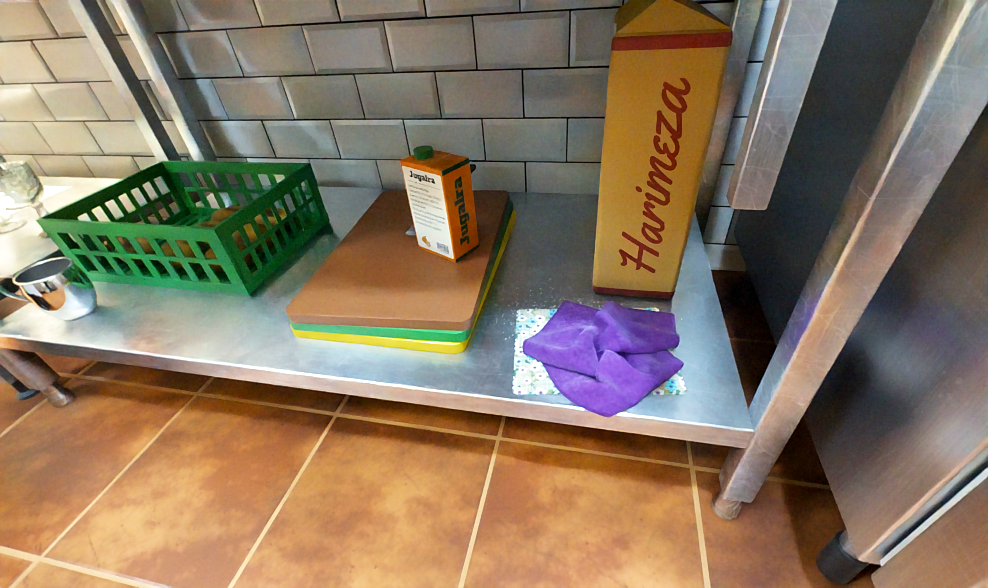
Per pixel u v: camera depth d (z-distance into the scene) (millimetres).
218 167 1012
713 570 609
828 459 545
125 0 975
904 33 468
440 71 992
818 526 645
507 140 1054
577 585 606
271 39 1021
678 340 635
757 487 590
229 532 695
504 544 654
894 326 446
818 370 447
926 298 406
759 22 816
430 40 952
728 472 607
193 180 1054
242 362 680
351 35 979
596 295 754
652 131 563
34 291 735
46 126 1321
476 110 1025
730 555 623
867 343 487
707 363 617
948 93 286
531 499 705
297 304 689
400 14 934
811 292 416
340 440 818
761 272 818
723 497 623
